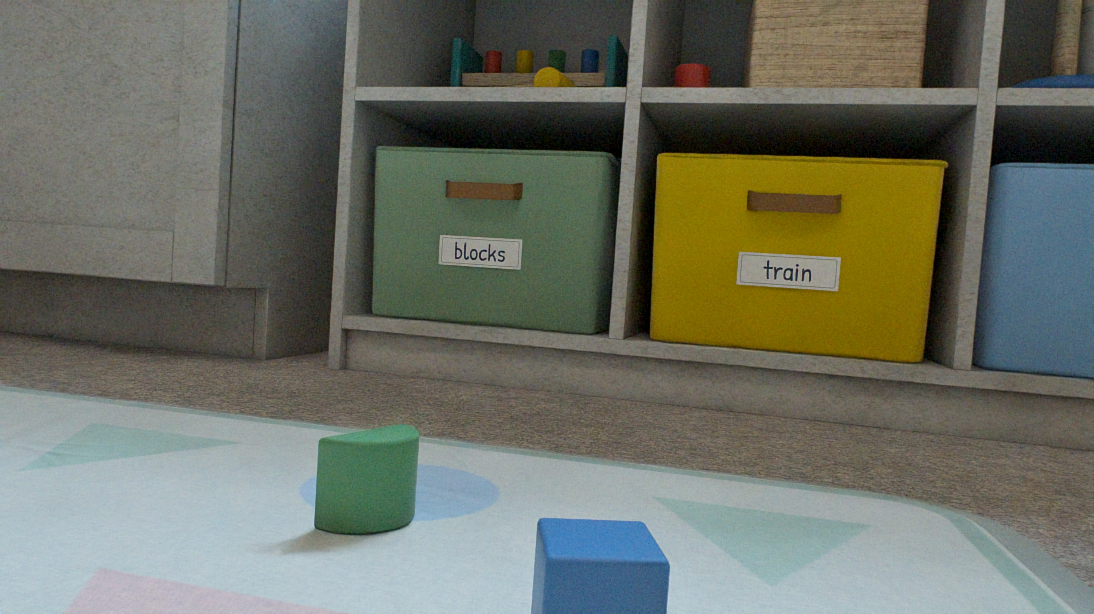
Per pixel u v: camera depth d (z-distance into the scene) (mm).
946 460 609
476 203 849
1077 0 787
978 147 699
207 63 819
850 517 406
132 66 853
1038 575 337
